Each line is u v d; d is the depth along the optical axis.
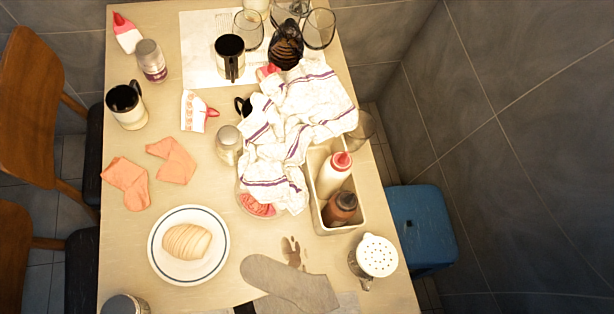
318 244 0.790
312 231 0.801
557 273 0.944
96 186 1.145
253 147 0.854
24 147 0.899
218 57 0.894
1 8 1.070
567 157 0.875
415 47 1.401
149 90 0.951
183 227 0.745
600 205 0.840
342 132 0.772
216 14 1.059
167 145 0.879
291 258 0.777
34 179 0.890
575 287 0.919
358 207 0.736
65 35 1.168
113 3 1.077
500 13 1.010
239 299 0.743
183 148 0.875
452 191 1.272
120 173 0.842
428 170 1.407
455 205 1.265
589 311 0.912
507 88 0.996
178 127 0.907
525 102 0.950
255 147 0.856
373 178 0.854
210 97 0.944
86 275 1.034
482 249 1.160
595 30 0.830
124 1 1.075
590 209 0.855
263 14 1.021
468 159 1.169
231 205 0.825
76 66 1.304
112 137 0.894
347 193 0.675
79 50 1.234
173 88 0.954
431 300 1.443
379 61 1.508
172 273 0.750
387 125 1.712
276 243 0.790
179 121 0.914
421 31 1.351
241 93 0.950
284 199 0.771
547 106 0.902
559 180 0.896
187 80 0.964
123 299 0.648
